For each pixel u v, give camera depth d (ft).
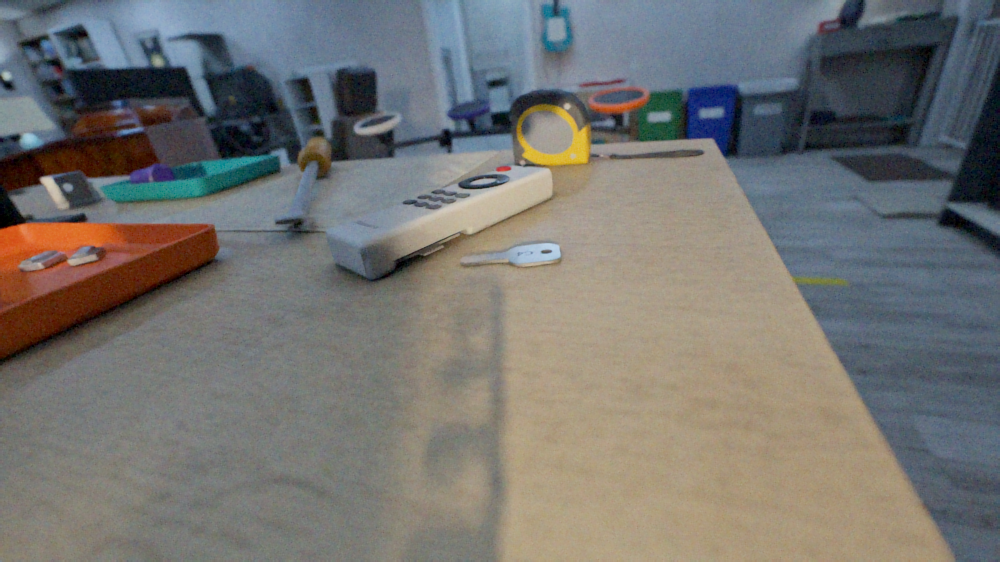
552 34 11.440
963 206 5.450
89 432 0.424
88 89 6.855
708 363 0.403
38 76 18.700
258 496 0.329
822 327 4.140
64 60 17.537
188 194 1.532
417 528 0.289
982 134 5.199
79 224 1.034
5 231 1.090
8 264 1.004
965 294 4.326
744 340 0.426
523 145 1.263
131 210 1.489
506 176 0.885
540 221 0.830
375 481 0.329
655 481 0.299
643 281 0.563
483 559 0.265
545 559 0.260
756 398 0.355
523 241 0.746
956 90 8.578
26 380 0.531
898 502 0.264
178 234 0.905
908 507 0.260
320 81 14.303
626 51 11.277
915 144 9.377
